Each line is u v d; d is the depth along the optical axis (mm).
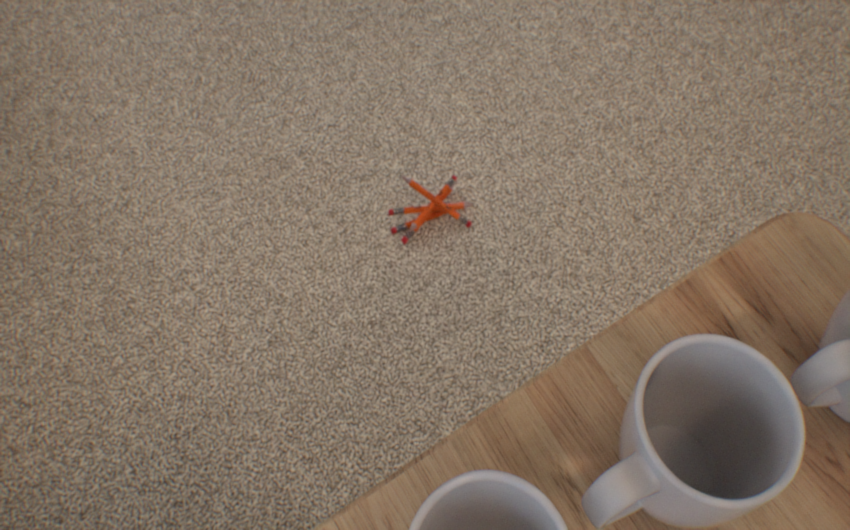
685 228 1464
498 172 1518
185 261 1443
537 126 1561
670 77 1606
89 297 1415
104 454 1300
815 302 562
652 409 504
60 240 1462
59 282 1427
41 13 1681
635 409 426
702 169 1516
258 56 1636
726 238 1455
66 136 1555
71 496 1273
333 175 1517
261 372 1354
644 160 1526
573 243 1453
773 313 559
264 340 1379
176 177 1517
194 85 1606
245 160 1532
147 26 1668
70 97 1593
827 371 444
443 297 1410
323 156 1535
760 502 405
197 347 1374
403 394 1336
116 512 1262
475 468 515
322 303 1407
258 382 1347
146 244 1458
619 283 1419
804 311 559
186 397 1338
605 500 416
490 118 1569
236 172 1521
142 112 1579
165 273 1433
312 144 1547
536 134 1553
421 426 1313
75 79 1612
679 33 1652
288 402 1332
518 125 1562
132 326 1391
